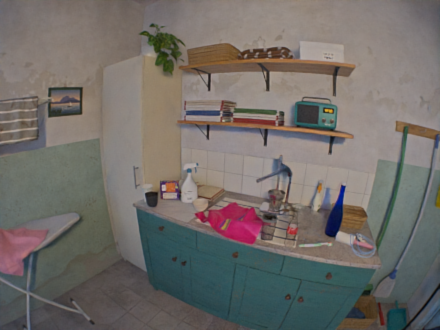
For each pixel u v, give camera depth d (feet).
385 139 3.162
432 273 2.339
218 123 4.029
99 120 4.986
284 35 3.737
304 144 4.097
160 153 4.919
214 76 4.757
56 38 3.189
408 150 2.892
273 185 4.590
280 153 4.396
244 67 3.907
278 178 3.868
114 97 4.511
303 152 4.141
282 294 2.966
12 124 2.099
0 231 2.105
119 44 4.946
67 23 3.282
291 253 2.712
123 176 4.871
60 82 3.684
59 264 3.985
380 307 3.128
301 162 4.203
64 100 3.889
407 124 2.770
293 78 3.902
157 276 4.612
